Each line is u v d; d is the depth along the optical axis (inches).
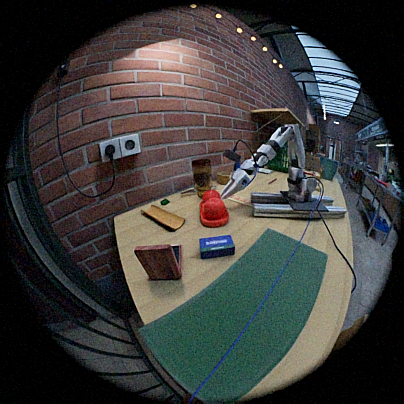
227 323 4.99
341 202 14.57
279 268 7.73
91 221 15.41
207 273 8.63
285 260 8.22
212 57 16.22
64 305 11.89
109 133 13.47
